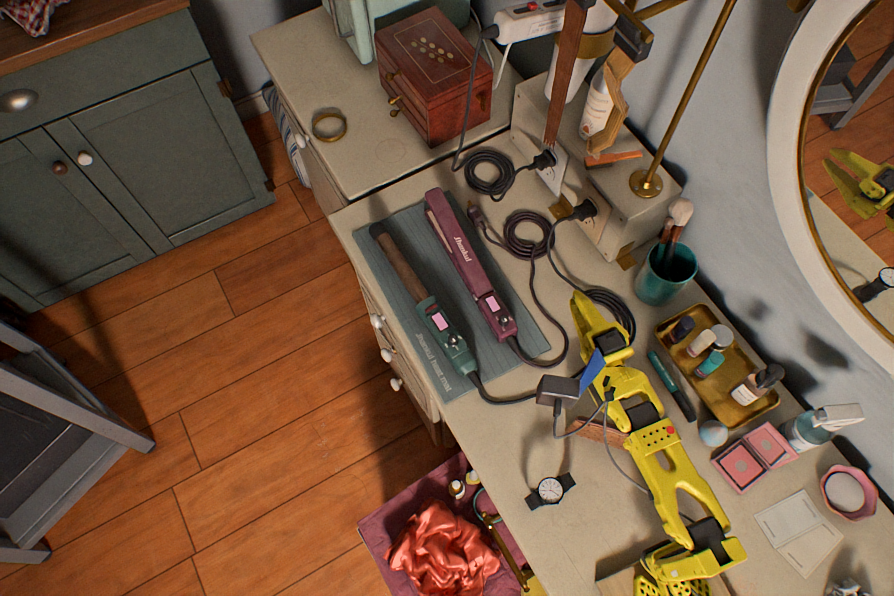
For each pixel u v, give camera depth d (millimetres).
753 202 882
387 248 1046
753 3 729
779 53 730
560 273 1038
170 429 1722
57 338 1845
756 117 805
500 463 927
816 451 930
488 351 1000
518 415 958
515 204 1128
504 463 926
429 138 1156
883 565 861
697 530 638
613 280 1058
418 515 1132
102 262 1770
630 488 909
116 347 1830
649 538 879
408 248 1085
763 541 876
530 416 957
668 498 652
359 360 1805
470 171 1161
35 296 1739
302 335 1841
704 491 655
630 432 688
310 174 1660
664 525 650
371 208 1127
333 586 1546
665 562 699
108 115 1398
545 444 938
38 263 1650
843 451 961
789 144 629
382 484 1652
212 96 1500
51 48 1188
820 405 959
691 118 914
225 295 1901
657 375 984
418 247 1086
